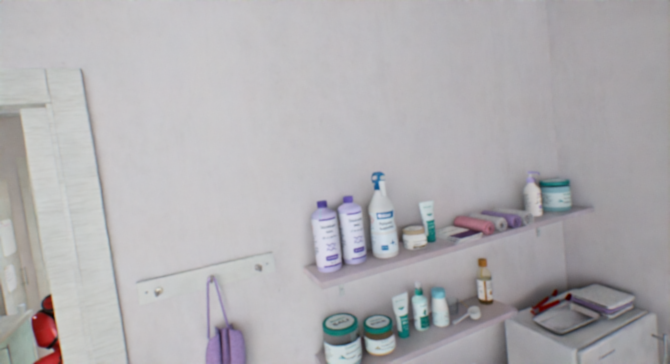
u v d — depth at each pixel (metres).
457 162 1.325
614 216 1.379
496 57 1.401
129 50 0.881
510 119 1.438
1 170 3.030
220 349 0.937
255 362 1.020
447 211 1.308
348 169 1.137
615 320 1.225
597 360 1.101
